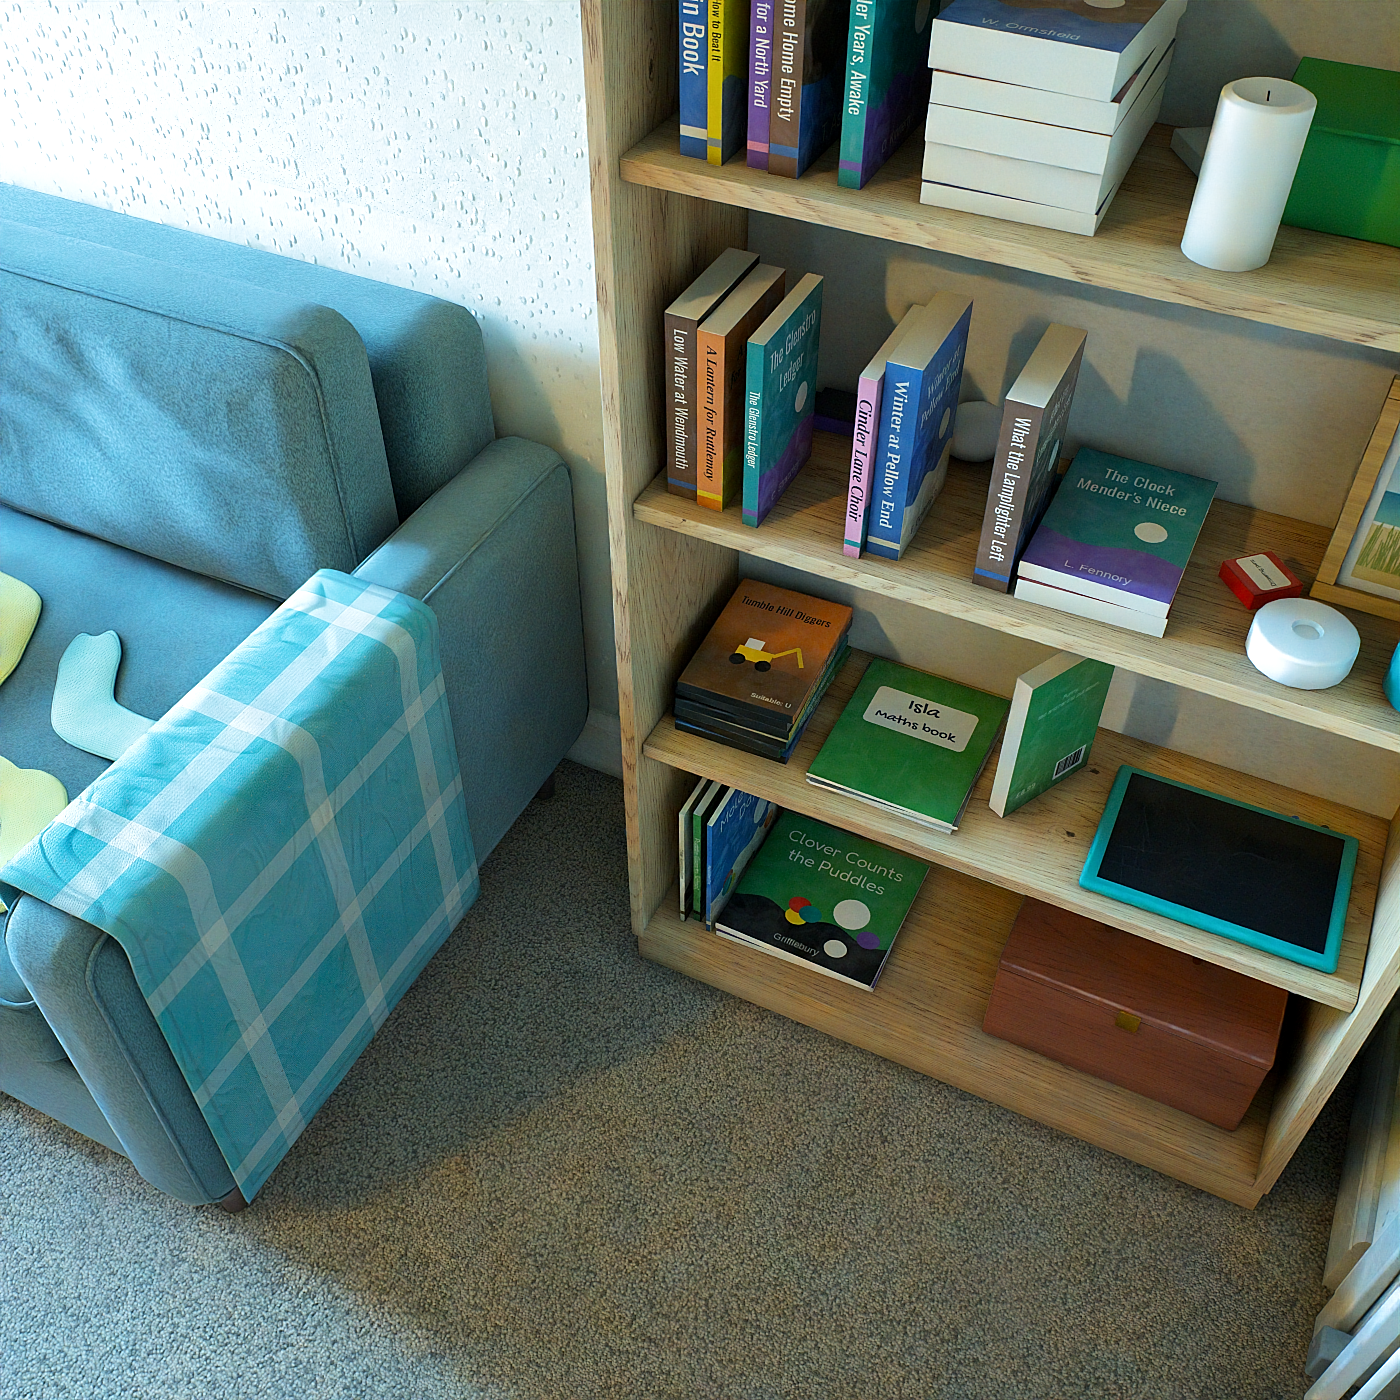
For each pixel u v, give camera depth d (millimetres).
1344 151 956
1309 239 991
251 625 1678
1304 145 965
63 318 1495
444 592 1498
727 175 1064
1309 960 1340
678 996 1816
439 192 1544
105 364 1511
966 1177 1641
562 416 1679
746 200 1060
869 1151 1664
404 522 1567
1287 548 1273
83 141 1742
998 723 1563
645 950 1843
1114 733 1568
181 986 1254
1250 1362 1494
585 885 1943
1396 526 1168
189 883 1207
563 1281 1554
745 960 1750
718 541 1303
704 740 1561
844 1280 1555
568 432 1692
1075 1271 1563
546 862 1972
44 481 1721
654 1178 1640
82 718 1557
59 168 1793
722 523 1299
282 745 1298
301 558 1586
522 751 1783
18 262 1503
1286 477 1284
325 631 1408
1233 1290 1548
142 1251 1578
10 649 1637
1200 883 1401
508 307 1607
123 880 1184
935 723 1563
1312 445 1253
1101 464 1302
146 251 1656
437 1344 1506
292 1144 1535
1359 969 1347
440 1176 1641
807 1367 1490
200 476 1562
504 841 1999
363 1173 1644
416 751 1509
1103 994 1540
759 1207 1615
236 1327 1519
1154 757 1543
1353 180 965
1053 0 968
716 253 1317
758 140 1055
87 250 1510
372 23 1442
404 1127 1685
